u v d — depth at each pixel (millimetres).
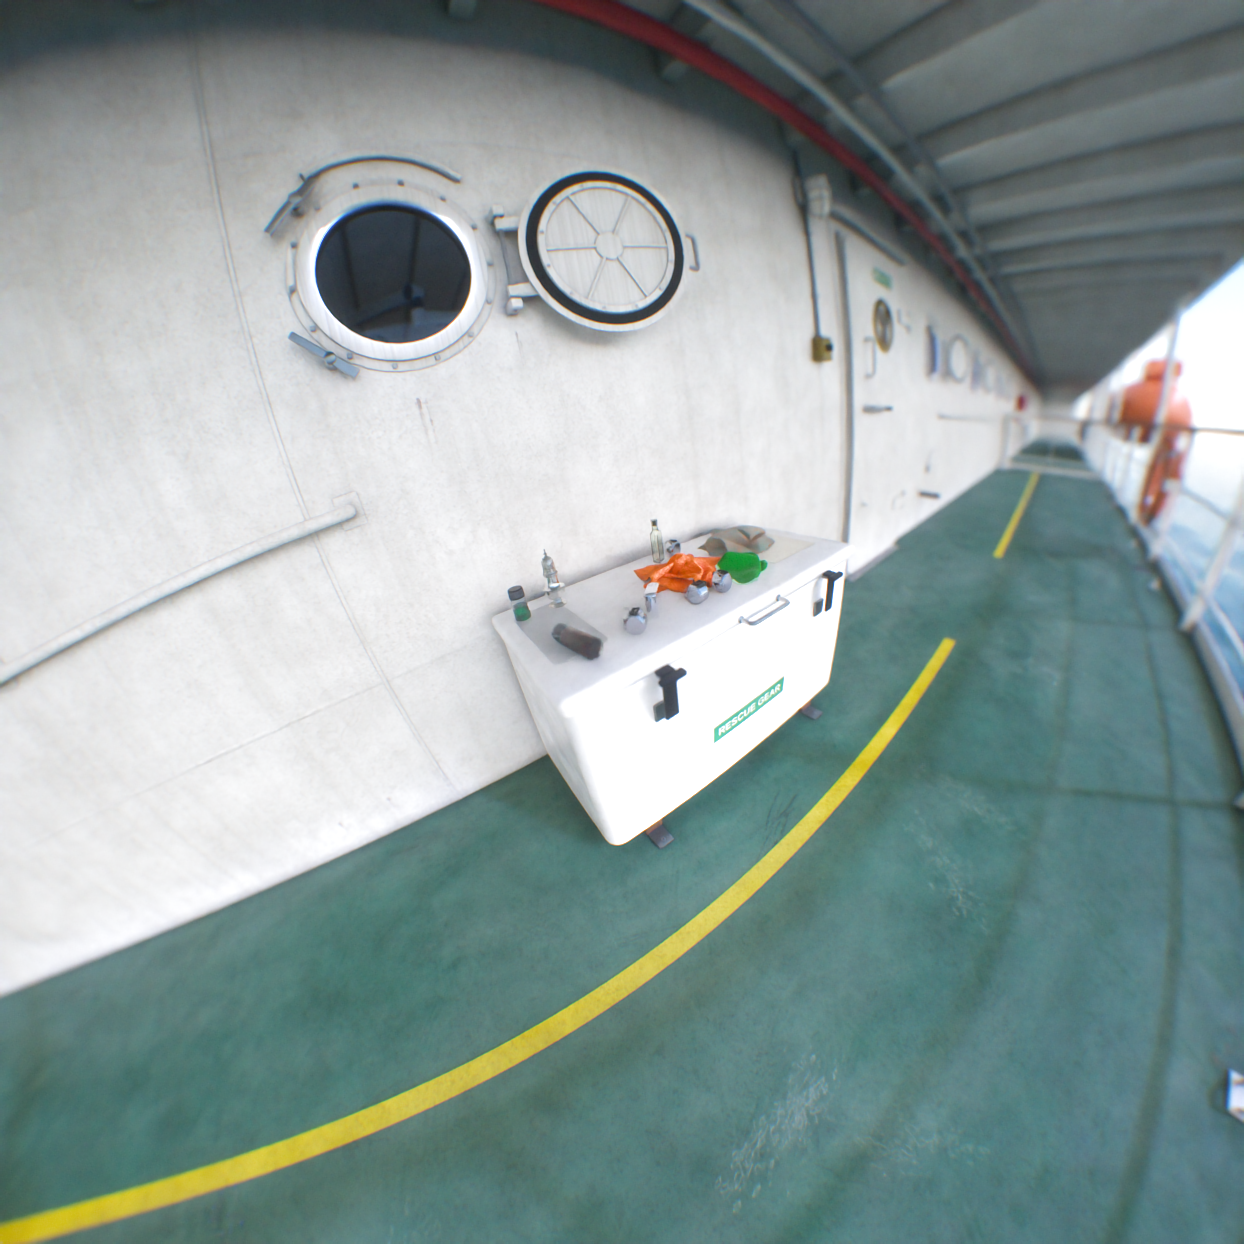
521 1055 497
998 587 1640
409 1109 391
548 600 993
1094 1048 223
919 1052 362
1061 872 503
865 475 1831
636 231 691
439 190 543
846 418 1632
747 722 977
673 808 927
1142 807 501
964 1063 315
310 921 751
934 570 1967
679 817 979
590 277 723
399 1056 481
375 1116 369
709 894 767
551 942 716
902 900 620
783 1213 218
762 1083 402
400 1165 300
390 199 499
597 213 649
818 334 1314
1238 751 418
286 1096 364
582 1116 395
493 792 1162
